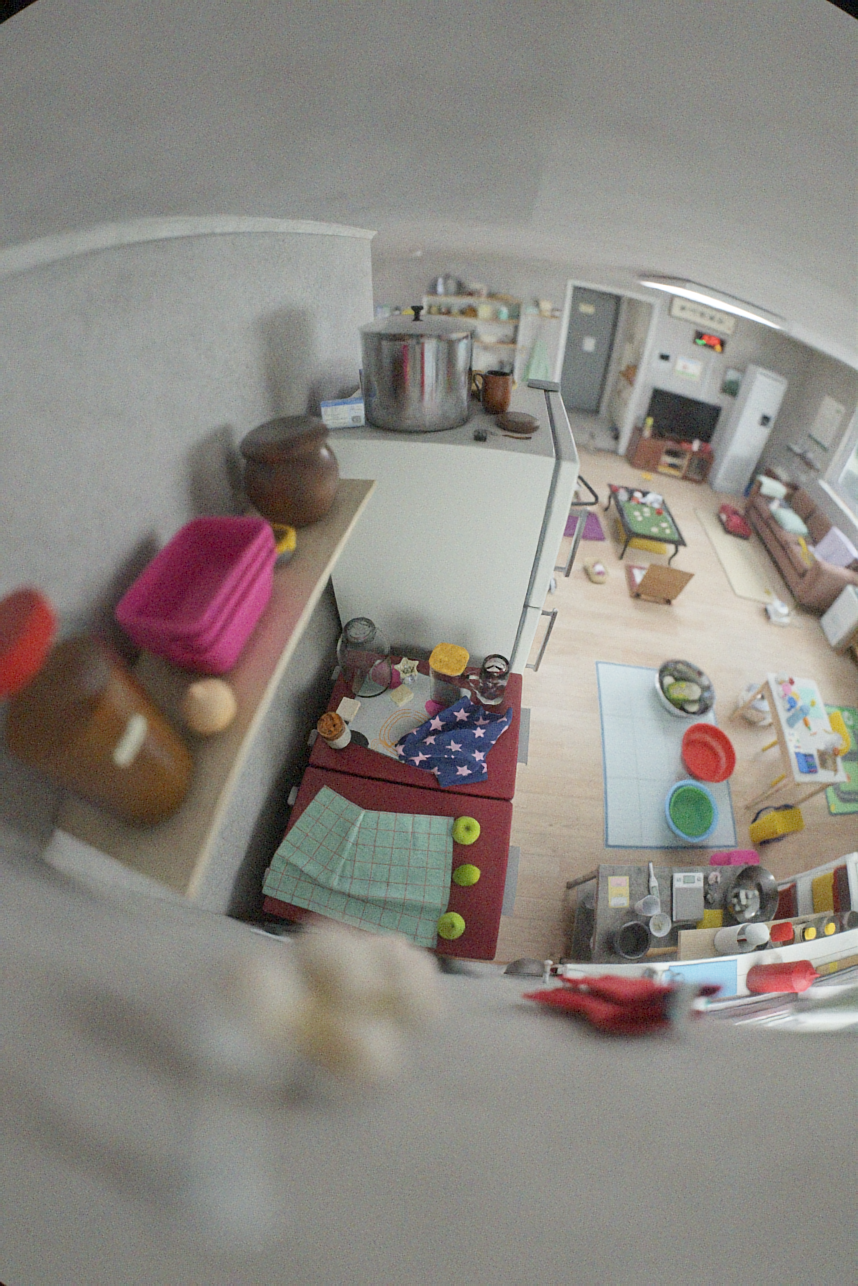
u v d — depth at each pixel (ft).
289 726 4.249
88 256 0.846
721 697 8.202
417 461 3.212
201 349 1.840
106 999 0.425
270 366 2.605
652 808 6.714
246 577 1.784
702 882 4.463
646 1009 0.927
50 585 1.312
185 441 1.992
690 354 11.552
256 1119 0.270
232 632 1.804
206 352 1.892
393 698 4.342
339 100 0.384
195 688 1.553
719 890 4.416
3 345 0.712
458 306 12.194
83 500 1.399
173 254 1.285
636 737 7.641
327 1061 0.392
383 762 3.994
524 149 0.721
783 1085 0.292
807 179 0.270
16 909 0.553
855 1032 0.366
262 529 1.889
